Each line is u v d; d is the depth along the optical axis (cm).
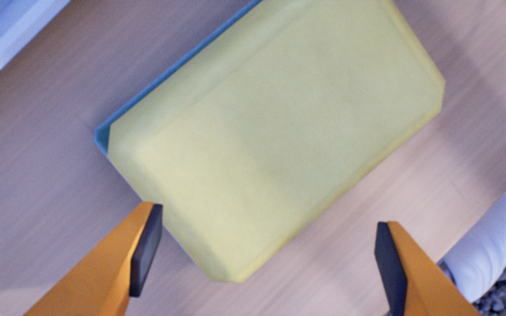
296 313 32.8
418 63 28.7
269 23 27.5
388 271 17.0
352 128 28.4
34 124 29.0
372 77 28.3
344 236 32.8
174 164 27.0
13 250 29.5
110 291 14.0
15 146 29.0
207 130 27.1
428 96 29.0
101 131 29.0
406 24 29.0
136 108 27.9
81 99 29.3
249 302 32.2
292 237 29.1
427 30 32.4
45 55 28.8
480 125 33.7
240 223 27.9
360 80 28.2
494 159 34.1
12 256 29.5
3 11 27.6
